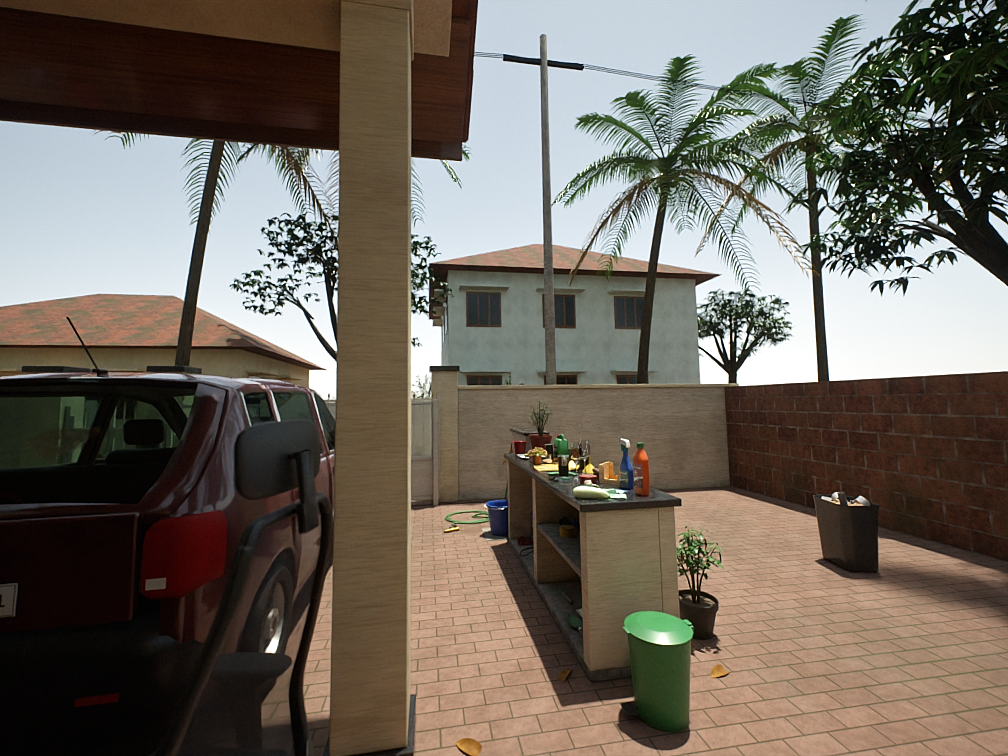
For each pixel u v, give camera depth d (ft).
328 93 7.285
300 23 4.997
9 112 6.970
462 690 6.537
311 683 6.771
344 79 4.650
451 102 7.581
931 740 5.533
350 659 4.203
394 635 4.287
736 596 9.510
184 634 4.988
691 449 21.314
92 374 6.432
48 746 4.582
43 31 6.303
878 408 14.484
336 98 7.360
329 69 6.995
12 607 4.591
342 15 4.703
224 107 7.325
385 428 4.431
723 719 5.891
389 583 4.318
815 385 16.793
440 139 8.108
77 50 6.517
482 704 6.231
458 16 6.681
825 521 11.457
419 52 6.478
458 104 7.619
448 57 7.005
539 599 9.474
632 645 5.974
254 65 6.860
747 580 10.338
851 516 10.765
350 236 4.527
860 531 10.744
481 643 7.790
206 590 5.221
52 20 6.210
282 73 6.984
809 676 6.781
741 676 6.788
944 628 8.163
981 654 7.350
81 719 4.592
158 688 4.783
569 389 20.493
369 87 4.689
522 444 13.102
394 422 4.451
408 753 4.168
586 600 6.832
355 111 4.642
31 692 4.539
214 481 5.528
